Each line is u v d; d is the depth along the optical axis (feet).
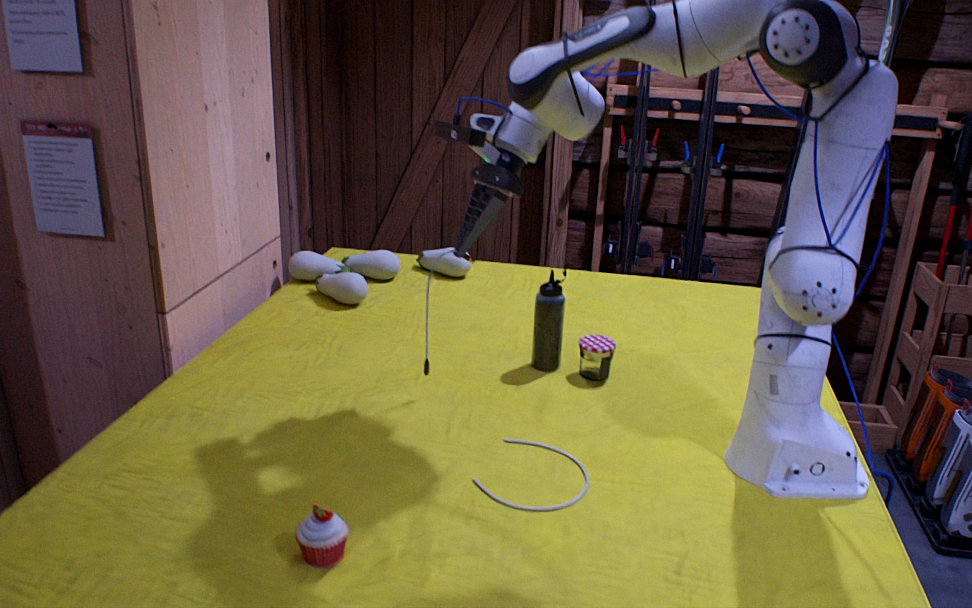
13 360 5.403
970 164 8.916
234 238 5.890
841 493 3.990
